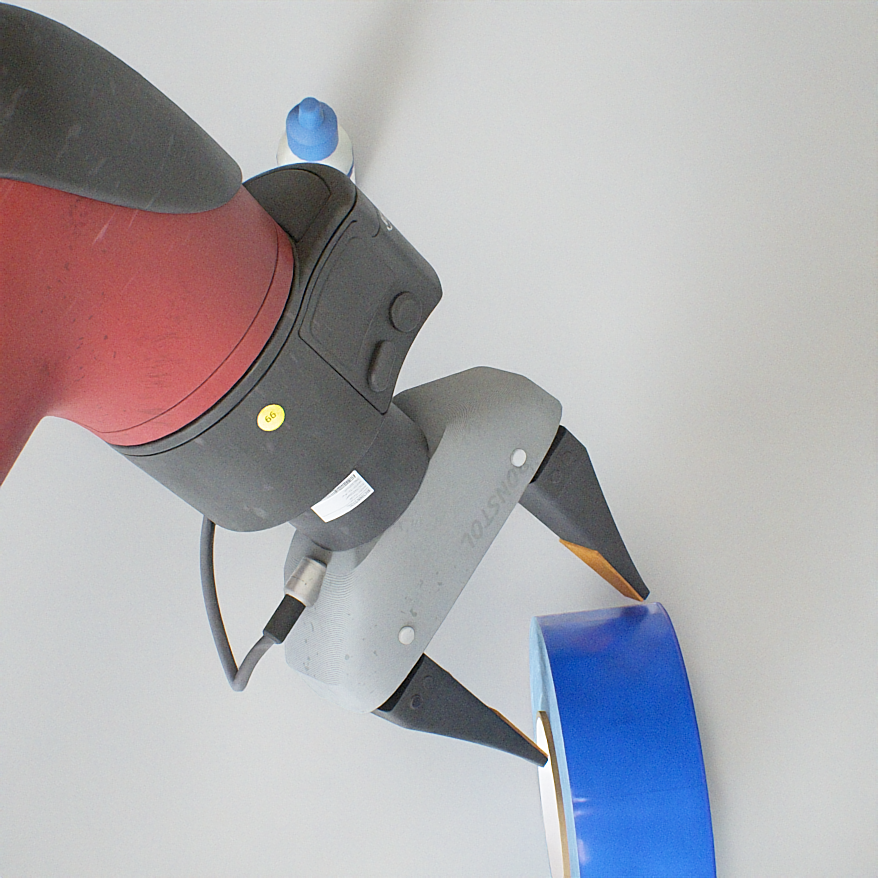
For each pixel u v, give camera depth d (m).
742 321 0.953
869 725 0.896
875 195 0.973
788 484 0.929
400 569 0.718
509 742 0.778
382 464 0.703
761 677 0.902
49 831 0.879
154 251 0.620
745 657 0.905
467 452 0.726
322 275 0.669
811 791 0.887
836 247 0.965
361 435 0.677
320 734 0.893
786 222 0.968
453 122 0.983
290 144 0.909
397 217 0.967
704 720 0.896
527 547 0.919
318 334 0.663
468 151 0.978
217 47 0.994
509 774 0.888
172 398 0.643
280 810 0.882
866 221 0.969
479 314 0.953
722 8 1.003
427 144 0.979
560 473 0.761
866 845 0.880
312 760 0.889
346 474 0.679
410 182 0.973
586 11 1.002
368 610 0.714
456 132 0.981
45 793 0.884
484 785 0.887
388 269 0.685
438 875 0.875
